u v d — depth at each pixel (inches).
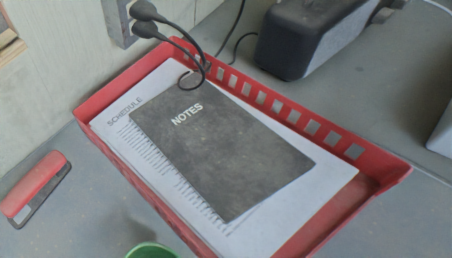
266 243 15.55
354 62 22.19
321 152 17.20
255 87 19.73
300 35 19.09
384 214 15.67
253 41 25.87
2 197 22.94
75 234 19.70
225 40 25.39
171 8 25.50
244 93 21.77
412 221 15.18
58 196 21.60
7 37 18.83
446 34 21.37
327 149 17.84
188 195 17.99
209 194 17.27
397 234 15.08
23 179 20.88
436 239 14.49
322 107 21.02
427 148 17.87
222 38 27.06
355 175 16.86
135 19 20.34
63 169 22.02
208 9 28.97
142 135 21.21
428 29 21.97
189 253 17.17
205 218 17.02
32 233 20.61
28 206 21.49
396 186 16.18
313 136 18.13
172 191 18.40
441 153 17.39
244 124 18.98
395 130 18.96
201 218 17.08
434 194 15.50
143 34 19.89
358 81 21.33
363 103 20.40
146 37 19.93
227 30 27.41
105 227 19.38
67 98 23.91
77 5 19.56
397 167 15.11
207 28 28.27
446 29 21.57
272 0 27.82
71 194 21.39
